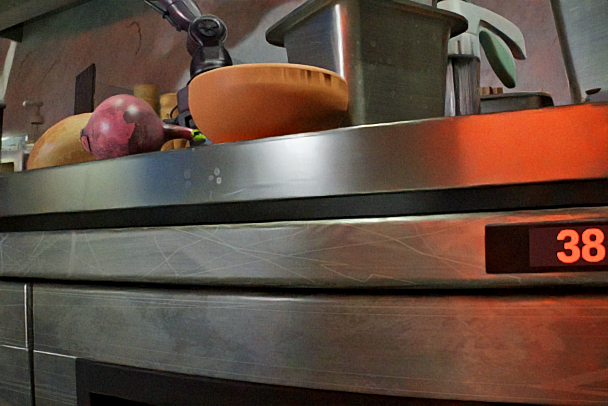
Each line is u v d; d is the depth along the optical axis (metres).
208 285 0.426
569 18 0.411
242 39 1.354
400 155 0.352
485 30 0.709
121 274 0.372
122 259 0.372
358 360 0.306
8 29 1.723
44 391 0.422
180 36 1.444
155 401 0.367
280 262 0.317
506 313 0.271
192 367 0.356
